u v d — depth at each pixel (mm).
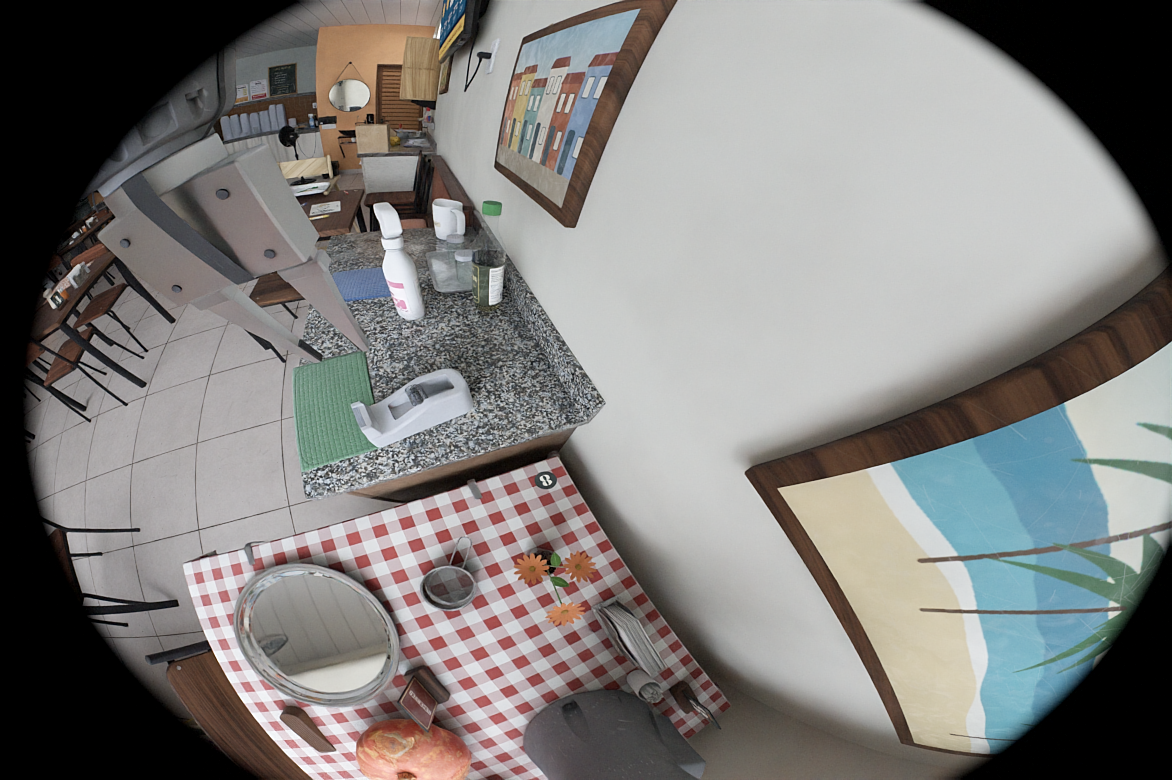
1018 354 65
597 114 183
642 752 156
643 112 164
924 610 99
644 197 218
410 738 129
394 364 411
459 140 720
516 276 545
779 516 200
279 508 715
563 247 372
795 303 158
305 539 297
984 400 76
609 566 449
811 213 123
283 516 707
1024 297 55
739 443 240
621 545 625
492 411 427
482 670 275
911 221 84
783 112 94
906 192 77
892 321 114
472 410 416
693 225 194
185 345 767
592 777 112
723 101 113
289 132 1324
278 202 66
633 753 154
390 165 1263
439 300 524
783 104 90
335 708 141
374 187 1361
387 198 1345
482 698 242
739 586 296
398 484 403
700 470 298
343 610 258
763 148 119
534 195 349
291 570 249
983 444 78
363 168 1177
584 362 443
